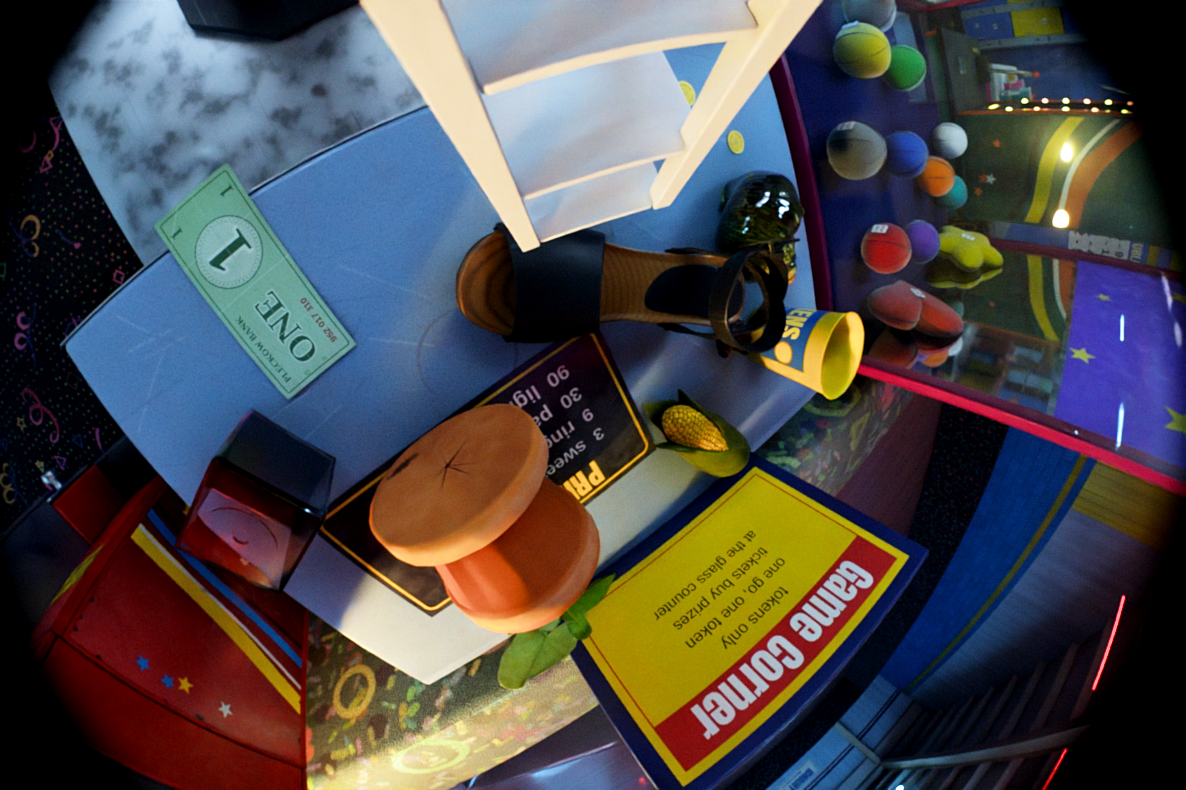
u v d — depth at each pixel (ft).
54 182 1.441
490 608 0.764
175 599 0.754
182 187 0.663
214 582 0.959
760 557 1.227
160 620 0.656
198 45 0.542
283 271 0.700
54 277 1.680
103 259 1.937
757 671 0.915
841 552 1.102
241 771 0.554
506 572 0.737
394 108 0.869
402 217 0.790
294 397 0.787
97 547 0.628
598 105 0.167
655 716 0.912
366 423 0.888
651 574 1.346
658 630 1.151
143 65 0.479
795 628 0.973
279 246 0.680
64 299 1.789
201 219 0.573
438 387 0.951
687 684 0.963
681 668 1.013
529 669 0.899
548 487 0.871
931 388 1.537
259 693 0.823
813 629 0.945
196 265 0.595
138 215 0.618
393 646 1.111
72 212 1.638
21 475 1.713
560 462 1.190
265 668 0.925
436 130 0.757
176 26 0.484
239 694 0.749
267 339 0.720
